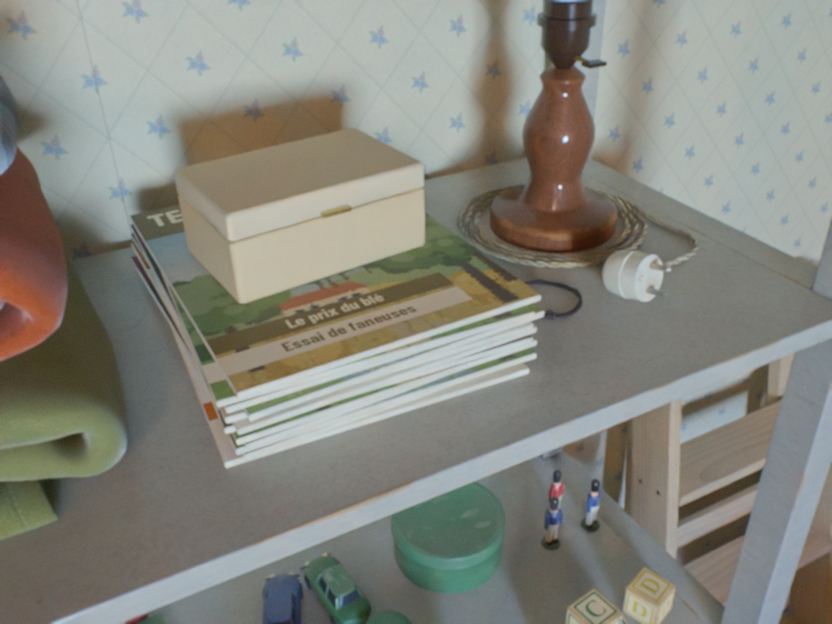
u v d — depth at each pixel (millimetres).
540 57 867
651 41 929
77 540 427
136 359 572
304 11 725
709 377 550
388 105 808
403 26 777
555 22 630
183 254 593
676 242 707
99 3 645
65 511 446
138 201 733
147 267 625
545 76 665
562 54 646
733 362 556
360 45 765
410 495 461
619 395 522
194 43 693
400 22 773
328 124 787
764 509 743
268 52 727
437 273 558
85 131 684
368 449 483
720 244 701
